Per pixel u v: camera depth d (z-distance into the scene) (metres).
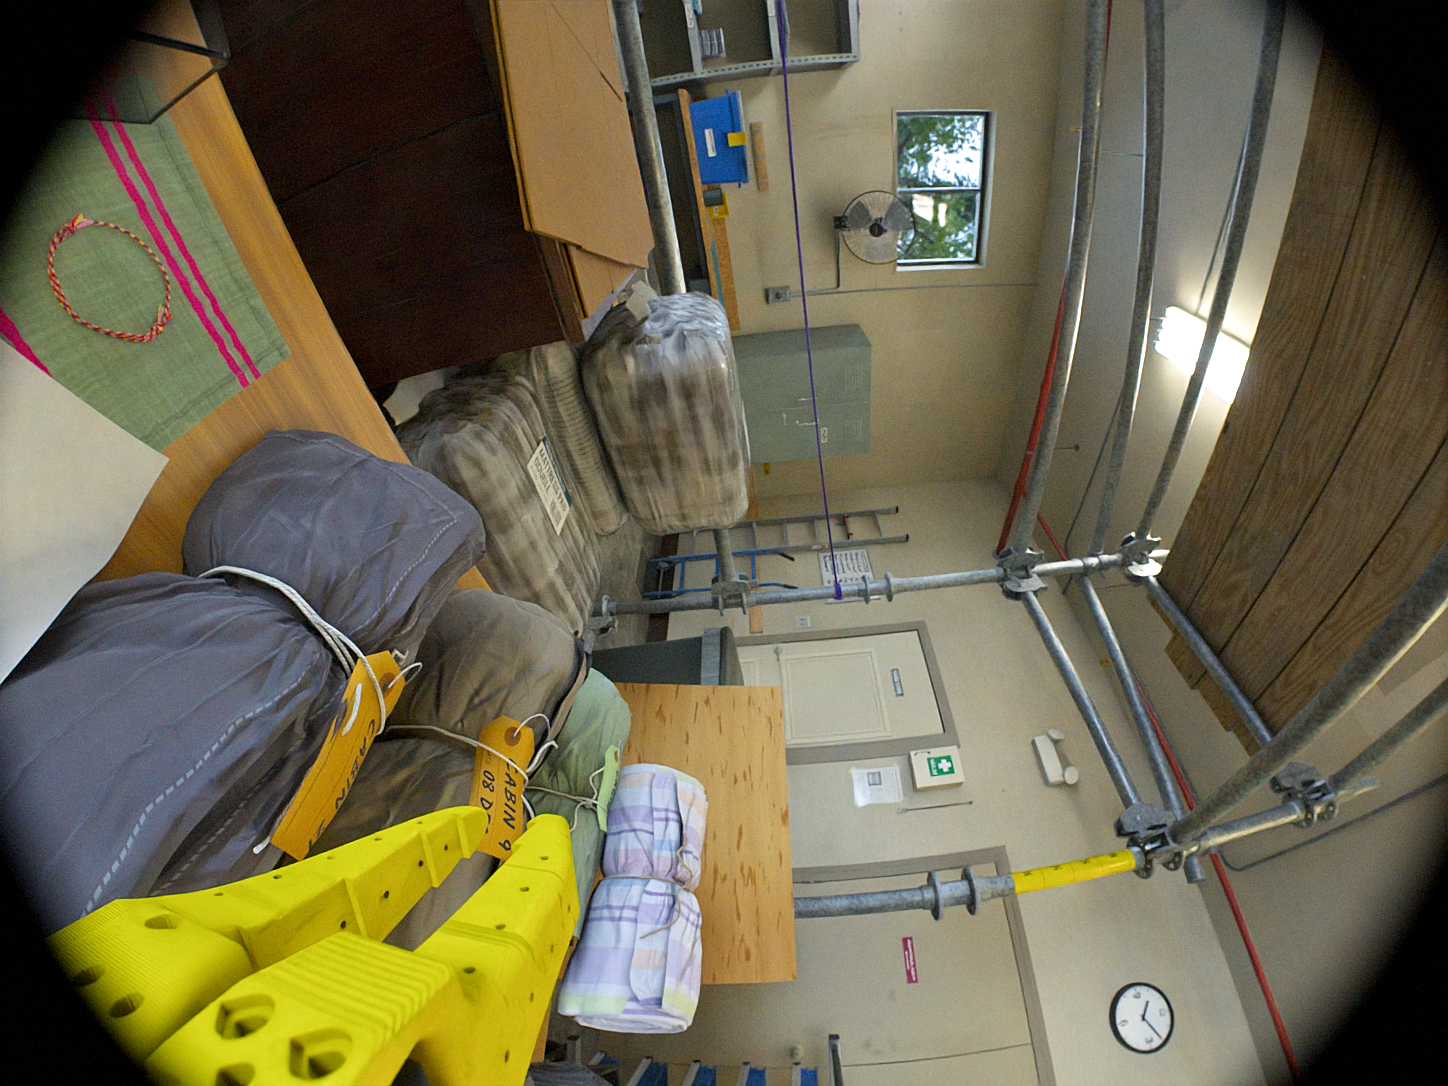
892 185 2.876
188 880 0.098
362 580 0.205
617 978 0.351
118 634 0.124
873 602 3.708
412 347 0.579
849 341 3.335
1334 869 1.136
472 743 0.310
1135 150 1.894
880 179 2.855
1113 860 0.924
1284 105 1.055
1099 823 2.259
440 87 0.375
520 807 0.309
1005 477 4.344
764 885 1.020
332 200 0.440
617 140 0.697
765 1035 1.839
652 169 1.017
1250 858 1.562
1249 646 1.146
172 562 0.190
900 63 2.337
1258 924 1.434
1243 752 1.698
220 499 0.201
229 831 0.115
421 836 0.085
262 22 0.297
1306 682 0.933
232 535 0.183
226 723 0.127
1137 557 1.696
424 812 0.256
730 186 2.935
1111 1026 1.537
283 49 0.321
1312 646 0.920
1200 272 1.728
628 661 1.935
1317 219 0.737
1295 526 0.970
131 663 0.117
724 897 0.999
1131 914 1.879
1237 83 1.202
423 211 0.463
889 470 4.542
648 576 3.914
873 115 2.573
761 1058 1.762
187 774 0.109
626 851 0.459
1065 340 1.217
